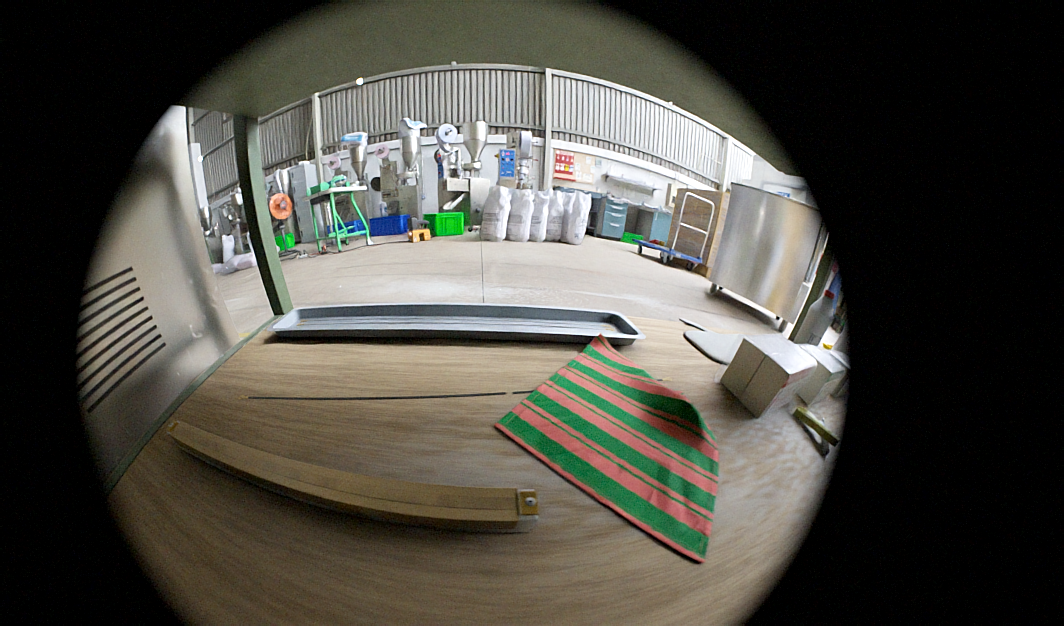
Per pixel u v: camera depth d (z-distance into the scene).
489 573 0.120
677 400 0.207
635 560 0.111
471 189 3.024
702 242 2.001
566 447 0.198
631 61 0.135
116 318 0.164
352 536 0.137
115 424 0.158
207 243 3.884
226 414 0.221
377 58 0.182
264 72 0.128
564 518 0.148
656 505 0.140
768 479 0.120
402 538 0.139
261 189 0.330
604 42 0.117
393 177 3.359
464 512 0.130
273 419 0.223
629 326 0.363
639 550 0.116
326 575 0.110
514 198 2.337
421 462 0.193
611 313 0.401
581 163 3.634
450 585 0.114
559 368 0.299
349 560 0.122
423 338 0.364
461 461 0.194
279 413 0.231
